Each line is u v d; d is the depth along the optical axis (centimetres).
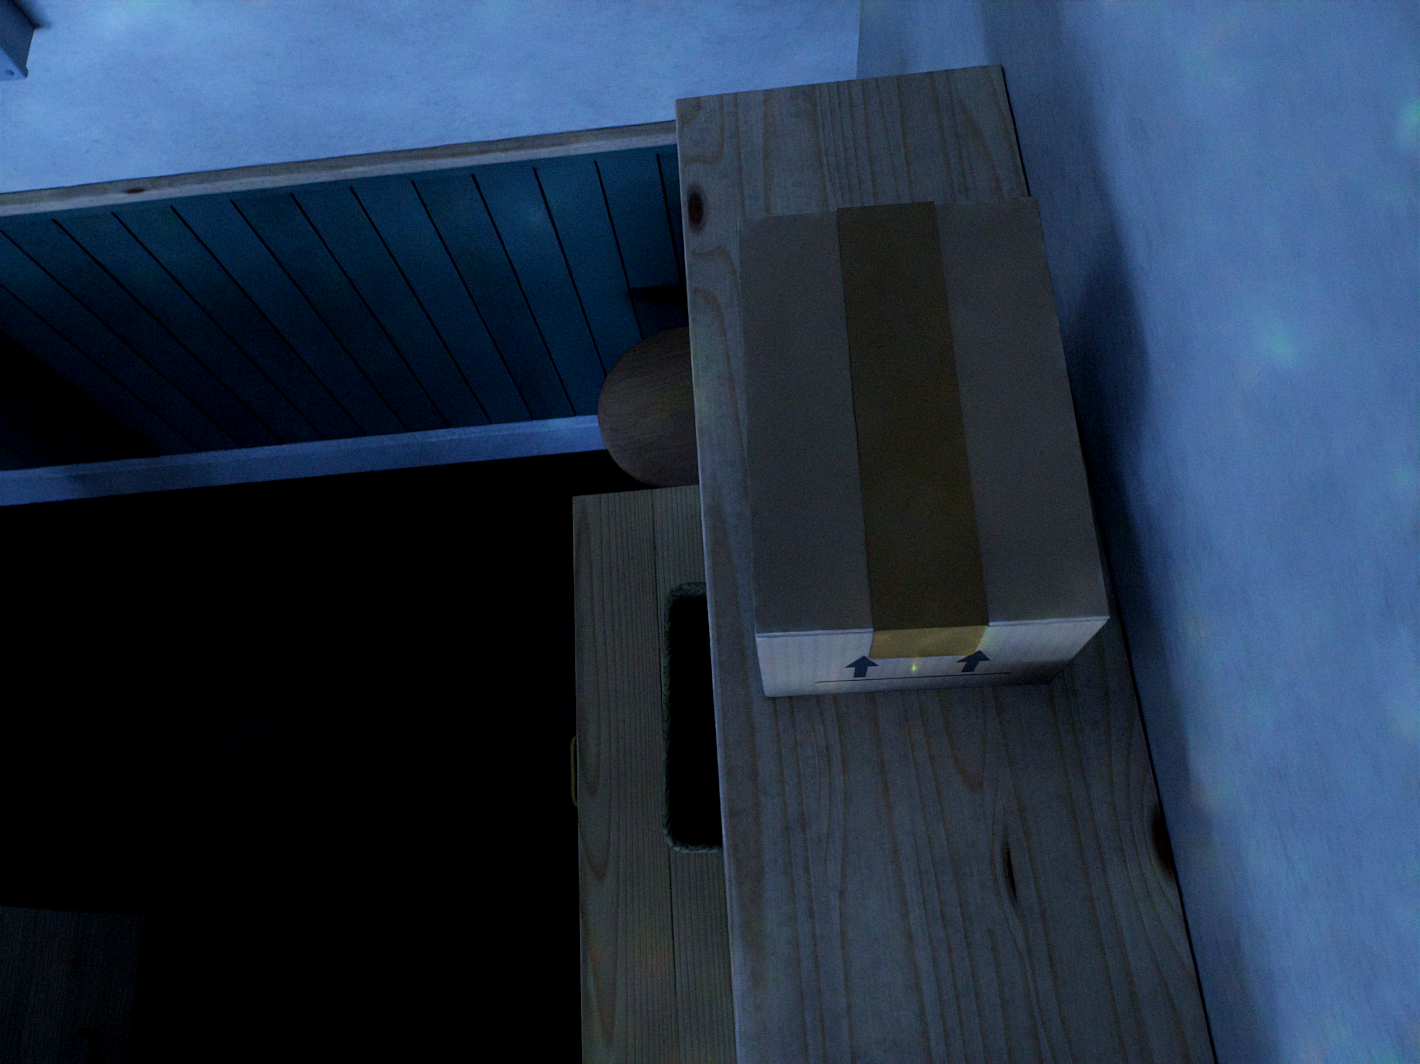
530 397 230.0
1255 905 43.5
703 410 63.4
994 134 69.1
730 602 58.9
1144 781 53.7
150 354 205.0
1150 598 52.4
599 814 132.0
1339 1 31.9
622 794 132.7
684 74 150.2
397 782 228.3
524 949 214.0
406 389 223.5
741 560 59.7
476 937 215.5
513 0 136.9
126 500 258.7
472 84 149.4
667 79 150.8
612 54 146.0
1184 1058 49.1
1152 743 54.0
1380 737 33.2
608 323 205.4
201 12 135.5
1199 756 48.0
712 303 66.1
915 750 55.2
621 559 144.2
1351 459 33.5
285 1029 212.0
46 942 184.4
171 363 208.4
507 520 248.9
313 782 229.8
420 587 244.4
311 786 229.5
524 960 213.2
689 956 125.2
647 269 190.2
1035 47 63.4
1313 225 34.5
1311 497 36.1
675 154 163.5
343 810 227.0
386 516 251.7
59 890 225.5
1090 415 59.3
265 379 216.3
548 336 208.3
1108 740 54.6
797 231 53.1
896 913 52.4
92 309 190.5
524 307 198.6
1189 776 49.4
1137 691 55.6
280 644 242.0
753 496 48.1
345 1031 211.0
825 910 52.7
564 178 166.9
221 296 189.4
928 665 51.2
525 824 223.0
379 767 229.8
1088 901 51.9
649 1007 123.5
